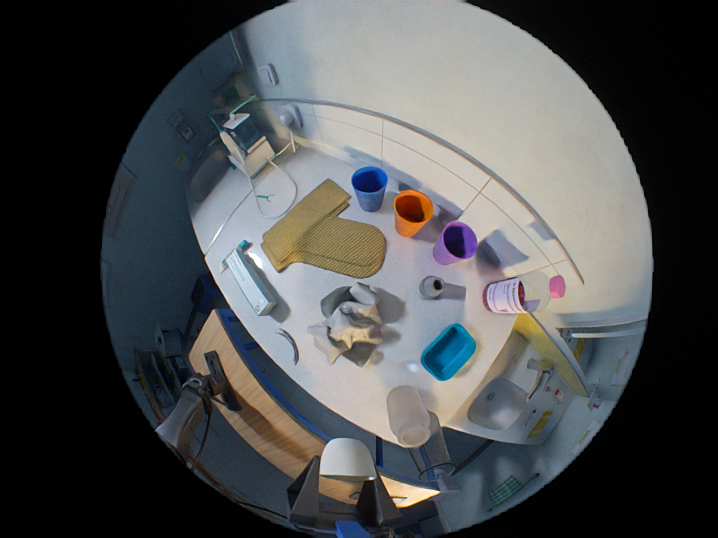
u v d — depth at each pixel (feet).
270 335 1.018
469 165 0.667
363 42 0.284
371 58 0.378
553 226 0.537
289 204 1.254
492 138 0.478
